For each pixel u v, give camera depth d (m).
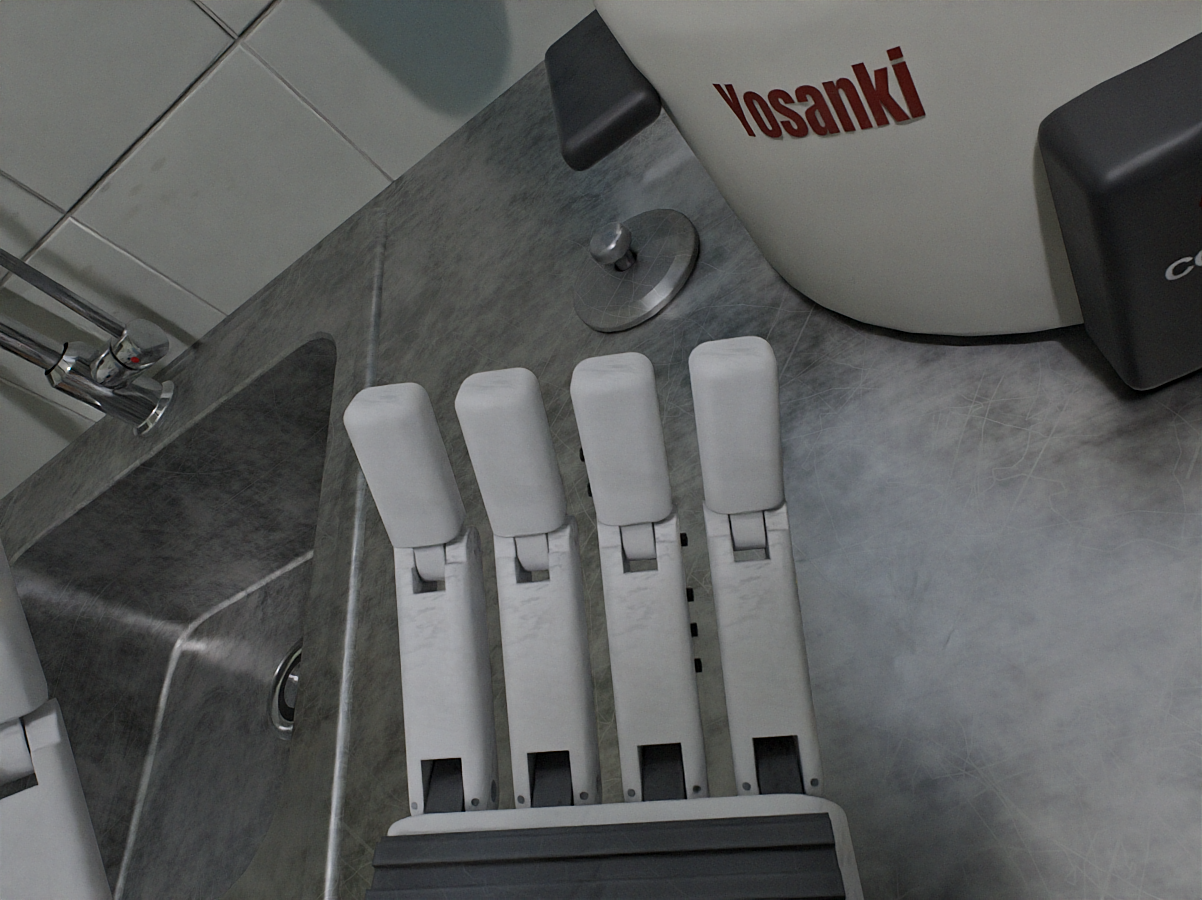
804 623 0.237
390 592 0.362
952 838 0.190
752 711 0.135
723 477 0.133
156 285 0.637
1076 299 0.209
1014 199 0.183
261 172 0.573
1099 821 0.175
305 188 0.587
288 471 0.651
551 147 0.470
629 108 0.225
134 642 0.774
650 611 0.139
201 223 0.599
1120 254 0.159
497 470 0.134
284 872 0.315
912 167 0.183
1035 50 0.151
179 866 0.636
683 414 0.306
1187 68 0.145
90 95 0.516
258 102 0.533
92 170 0.556
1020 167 0.175
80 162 0.550
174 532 0.699
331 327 0.530
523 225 0.447
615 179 0.412
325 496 0.432
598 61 0.245
